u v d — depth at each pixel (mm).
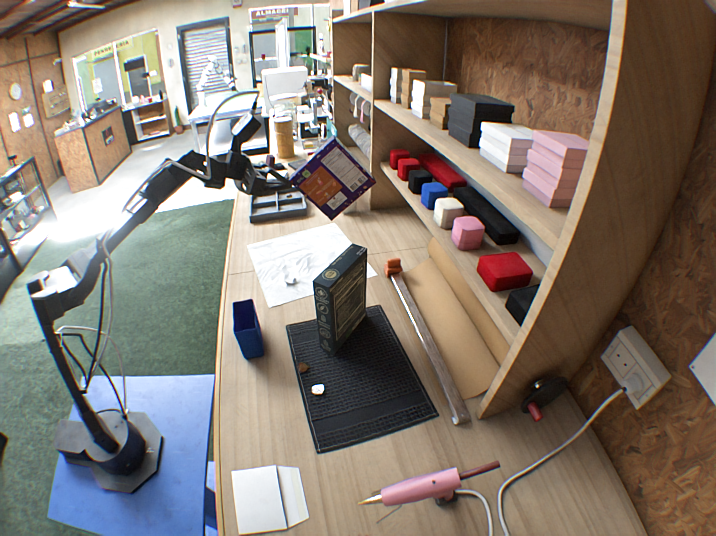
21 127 3225
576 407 567
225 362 675
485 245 694
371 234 1053
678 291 339
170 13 4267
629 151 253
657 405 373
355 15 930
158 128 5618
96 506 455
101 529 418
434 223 761
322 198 695
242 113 3654
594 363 532
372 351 702
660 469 340
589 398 544
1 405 1245
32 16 2129
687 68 193
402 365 673
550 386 486
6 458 997
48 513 398
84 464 517
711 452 244
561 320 414
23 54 2770
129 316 1961
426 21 788
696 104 225
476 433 550
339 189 687
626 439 434
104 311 1994
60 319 1900
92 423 455
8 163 3036
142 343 1792
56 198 3757
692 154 275
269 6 4766
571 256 330
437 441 543
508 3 369
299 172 658
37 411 1300
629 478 408
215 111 437
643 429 397
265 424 569
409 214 1153
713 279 273
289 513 442
